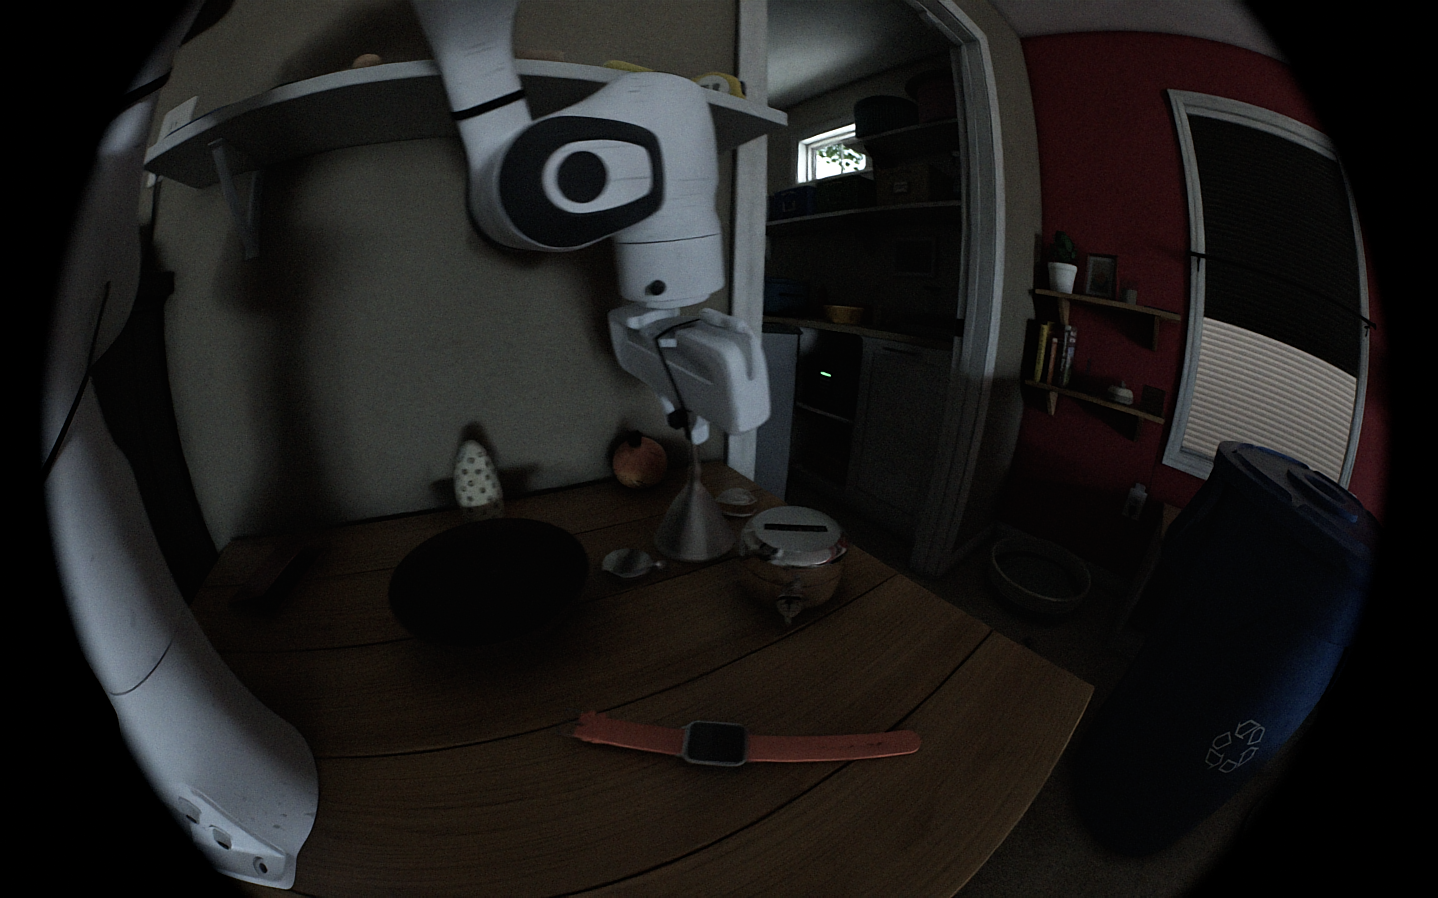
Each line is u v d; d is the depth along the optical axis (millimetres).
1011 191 1078
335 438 383
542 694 241
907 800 161
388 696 200
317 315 337
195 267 200
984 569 1452
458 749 179
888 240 2009
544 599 339
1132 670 536
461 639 274
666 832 152
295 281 308
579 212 218
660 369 374
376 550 366
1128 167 864
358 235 342
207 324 235
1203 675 263
